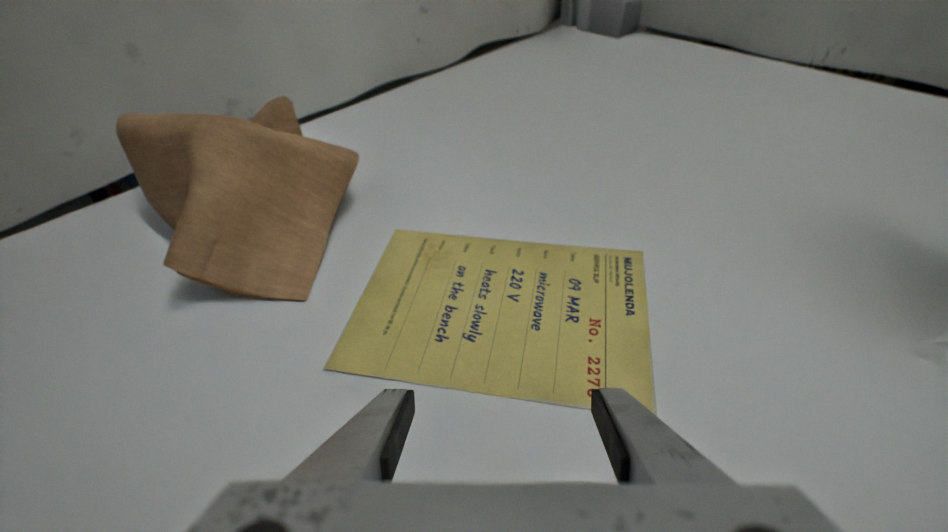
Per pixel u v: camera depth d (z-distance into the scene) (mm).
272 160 243
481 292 236
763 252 247
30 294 252
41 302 247
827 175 296
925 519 152
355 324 223
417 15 423
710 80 410
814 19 405
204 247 227
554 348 208
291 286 242
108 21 294
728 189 290
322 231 265
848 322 211
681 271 240
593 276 240
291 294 239
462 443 179
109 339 226
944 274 230
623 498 55
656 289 232
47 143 298
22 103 281
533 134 355
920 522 151
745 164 310
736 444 173
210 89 348
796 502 53
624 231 266
